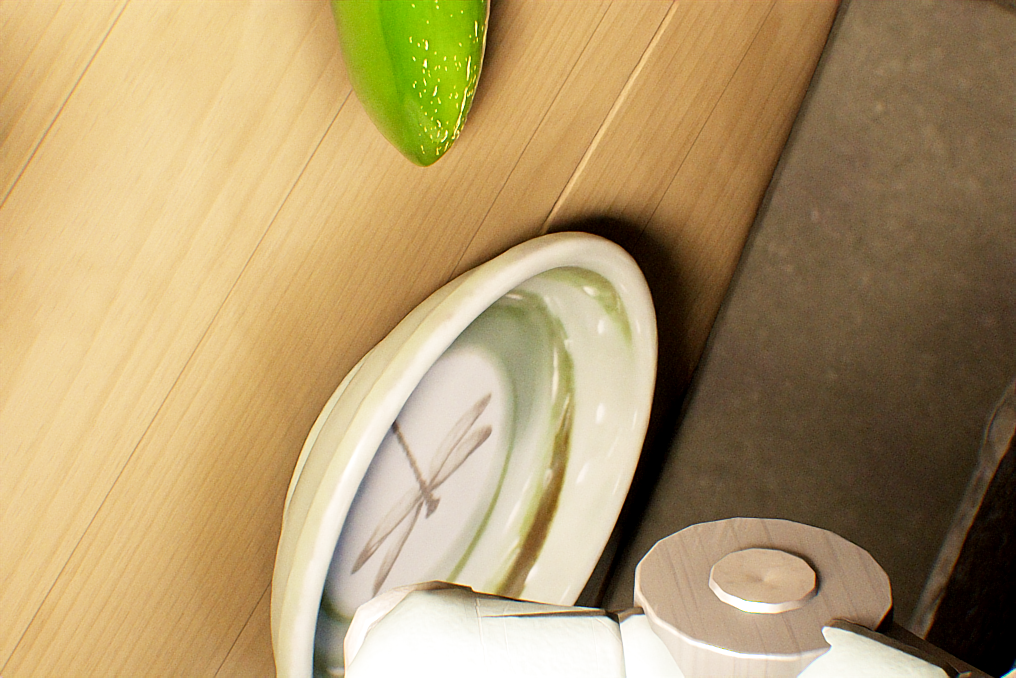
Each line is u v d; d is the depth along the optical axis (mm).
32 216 303
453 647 155
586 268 387
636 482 492
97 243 316
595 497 428
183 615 370
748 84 459
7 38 286
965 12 465
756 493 485
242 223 341
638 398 420
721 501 488
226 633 383
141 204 320
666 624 155
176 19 310
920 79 469
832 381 478
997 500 474
